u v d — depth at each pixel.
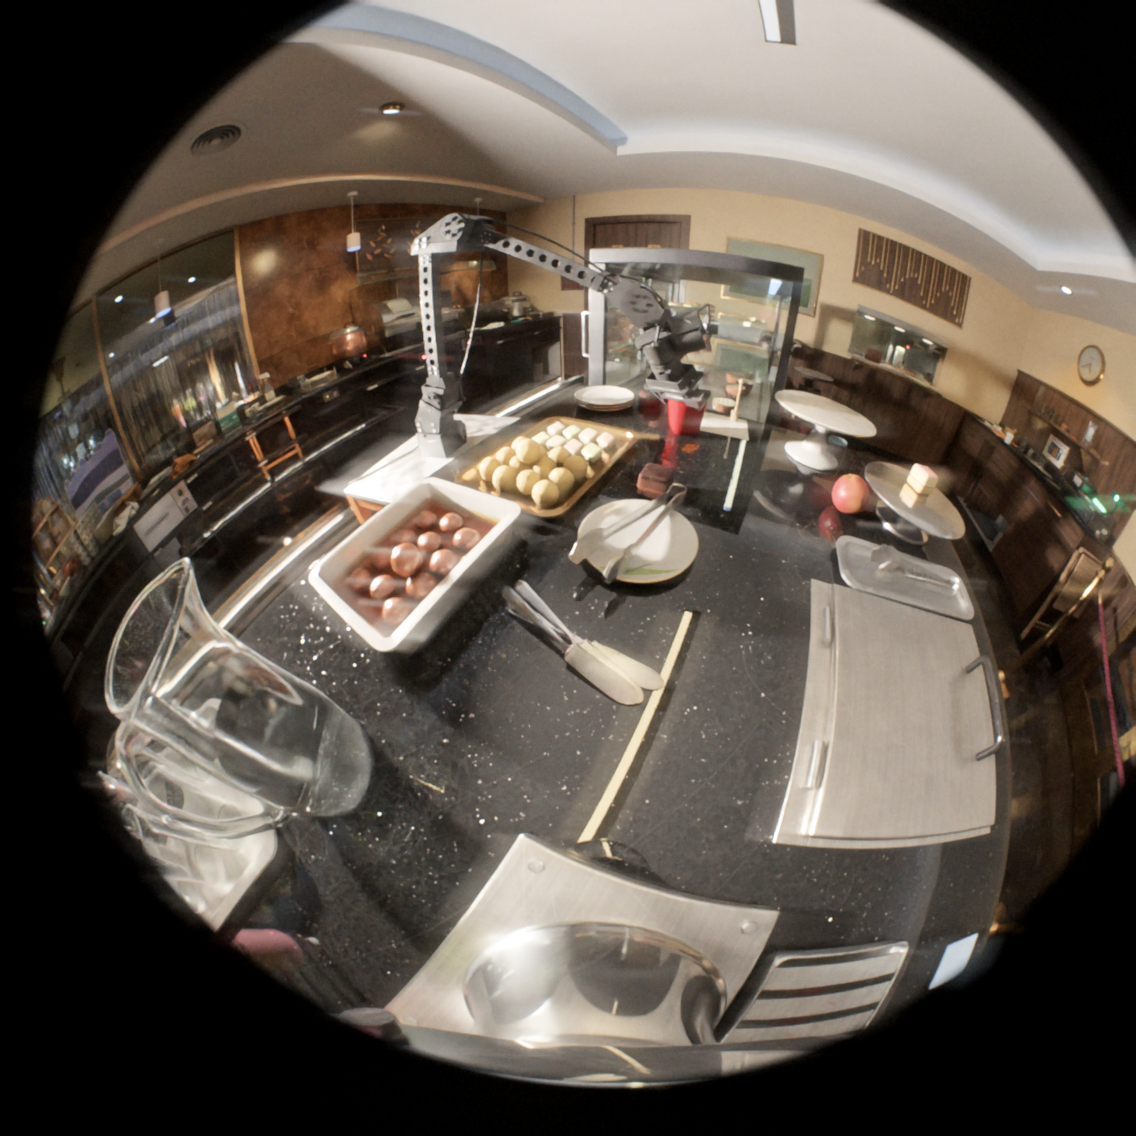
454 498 0.421
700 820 0.169
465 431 0.783
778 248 2.132
